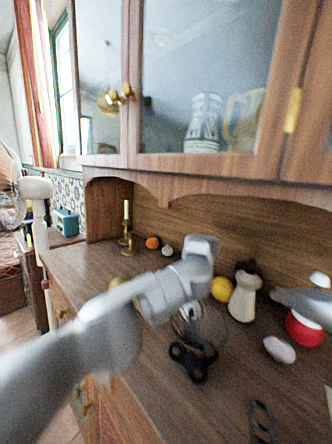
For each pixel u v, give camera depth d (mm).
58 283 523
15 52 2310
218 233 629
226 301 485
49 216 2351
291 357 326
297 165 218
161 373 310
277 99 222
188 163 330
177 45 344
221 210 608
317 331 365
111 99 417
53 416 116
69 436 776
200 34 309
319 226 434
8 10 1929
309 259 457
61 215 1246
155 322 198
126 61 407
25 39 1252
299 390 304
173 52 359
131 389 284
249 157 255
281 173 231
